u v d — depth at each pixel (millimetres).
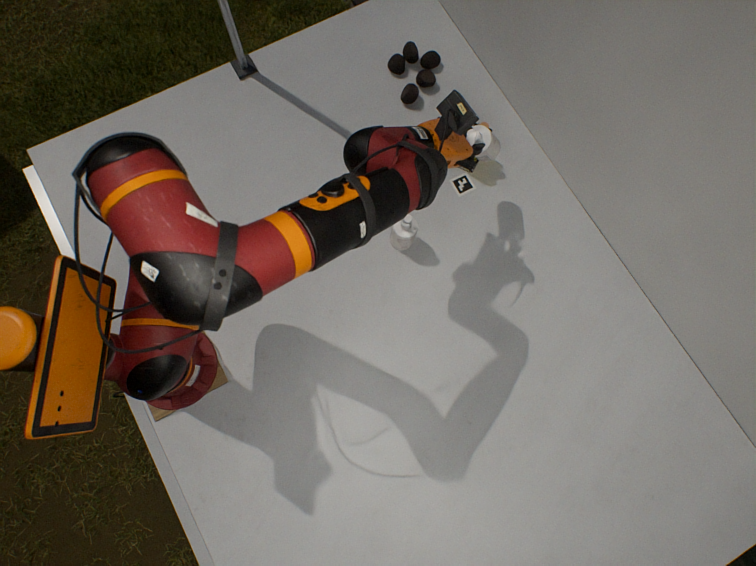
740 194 909
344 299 1255
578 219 1336
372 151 778
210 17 2369
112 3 2389
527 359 1237
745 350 1082
